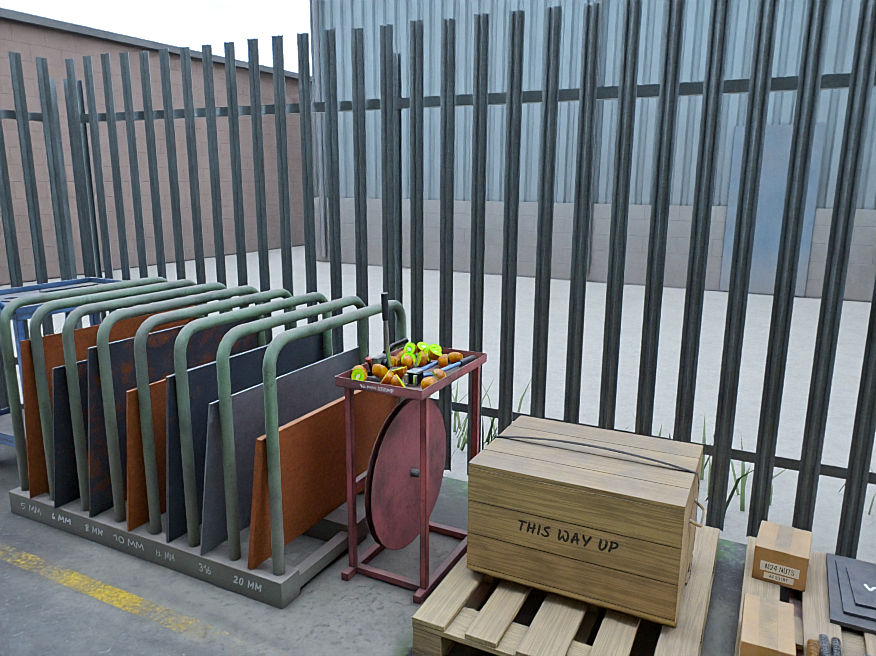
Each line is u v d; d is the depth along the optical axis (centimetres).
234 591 240.3
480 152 289.0
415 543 273.4
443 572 249.2
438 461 278.1
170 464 246.0
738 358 258.3
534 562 213.1
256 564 238.1
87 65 387.0
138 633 218.9
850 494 249.9
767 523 240.5
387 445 238.6
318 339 313.2
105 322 254.1
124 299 283.5
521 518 212.2
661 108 253.8
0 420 345.6
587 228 274.8
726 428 265.0
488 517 217.5
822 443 250.1
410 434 253.4
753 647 179.9
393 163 309.0
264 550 240.5
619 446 230.8
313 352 311.8
